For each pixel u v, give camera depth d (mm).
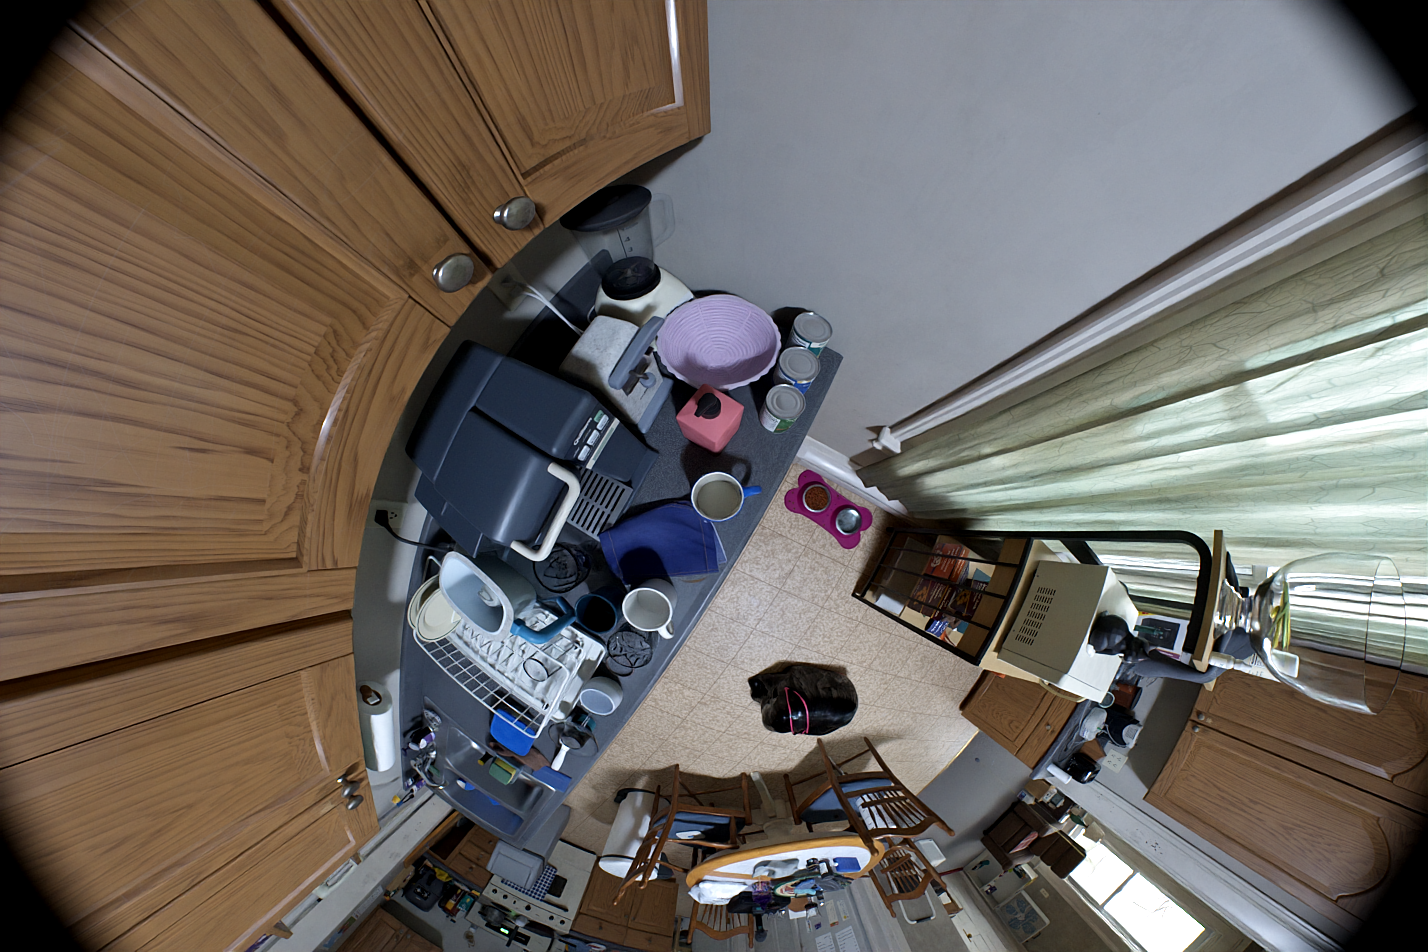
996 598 577
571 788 491
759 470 609
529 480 302
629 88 88
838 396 864
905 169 172
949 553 914
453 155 58
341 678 101
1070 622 311
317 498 91
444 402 314
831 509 1497
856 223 304
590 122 105
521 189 119
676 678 1396
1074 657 251
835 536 1477
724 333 631
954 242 234
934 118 88
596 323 412
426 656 550
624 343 414
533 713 536
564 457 323
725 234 450
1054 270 153
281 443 57
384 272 79
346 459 111
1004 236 171
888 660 1376
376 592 376
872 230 301
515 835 413
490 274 159
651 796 1195
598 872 815
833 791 829
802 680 1224
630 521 565
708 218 419
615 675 550
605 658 563
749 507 601
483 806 491
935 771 1169
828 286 477
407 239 78
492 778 538
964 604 898
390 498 389
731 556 588
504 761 434
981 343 367
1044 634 367
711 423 487
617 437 433
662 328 561
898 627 1403
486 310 425
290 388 54
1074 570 370
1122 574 471
